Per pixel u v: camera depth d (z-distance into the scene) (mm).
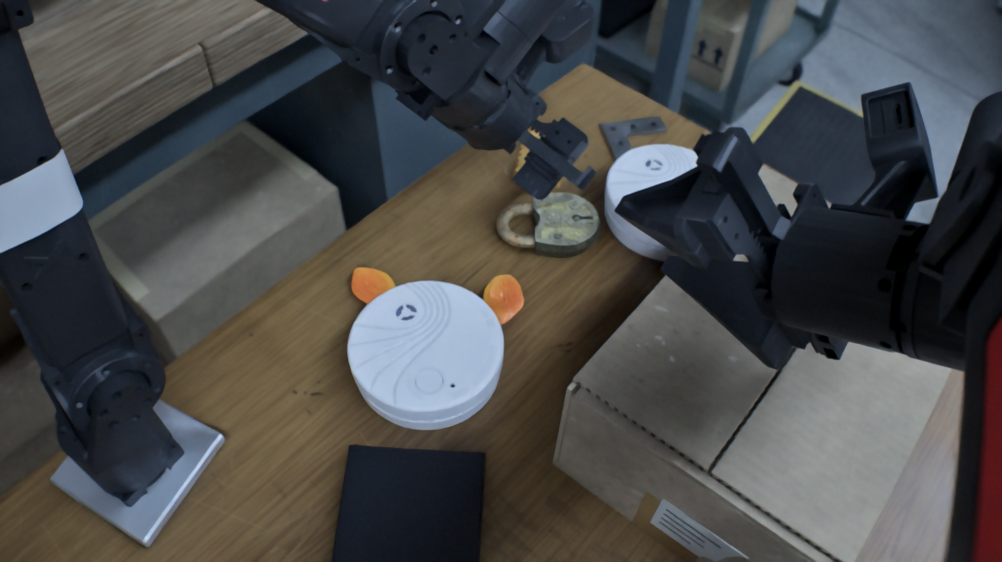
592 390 423
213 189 1163
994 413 145
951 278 221
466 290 556
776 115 1136
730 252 322
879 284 290
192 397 533
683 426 409
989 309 179
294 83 681
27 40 427
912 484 501
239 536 471
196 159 1203
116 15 468
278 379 545
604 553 472
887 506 491
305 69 682
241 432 518
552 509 491
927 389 424
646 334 446
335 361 556
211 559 460
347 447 514
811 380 428
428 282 560
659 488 429
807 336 389
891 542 474
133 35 488
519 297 587
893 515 486
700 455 399
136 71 506
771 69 1708
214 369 548
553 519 486
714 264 415
